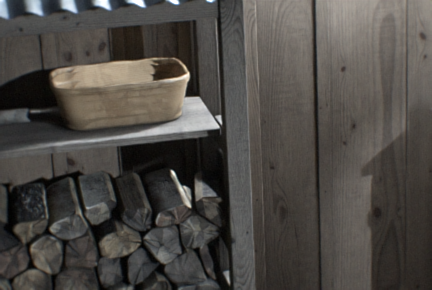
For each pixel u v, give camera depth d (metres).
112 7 2.435
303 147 3.289
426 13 3.242
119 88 2.791
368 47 3.236
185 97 3.099
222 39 2.670
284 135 3.264
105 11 2.600
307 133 3.278
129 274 2.855
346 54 3.228
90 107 2.806
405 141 3.353
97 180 2.994
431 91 3.321
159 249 2.866
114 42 3.065
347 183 3.355
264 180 3.295
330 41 3.206
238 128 2.747
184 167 3.229
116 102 2.815
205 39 3.052
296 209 3.345
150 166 3.207
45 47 3.029
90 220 2.846
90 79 3.010
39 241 2.785
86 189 2.942
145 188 3.018
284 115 3.245
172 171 3.072
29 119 2.966
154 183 2.997
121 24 2.617
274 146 3.268
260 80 3.197
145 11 2.620
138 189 2.934
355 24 3.206
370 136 3.323
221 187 2.952
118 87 2.790
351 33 3.212
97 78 3.013
